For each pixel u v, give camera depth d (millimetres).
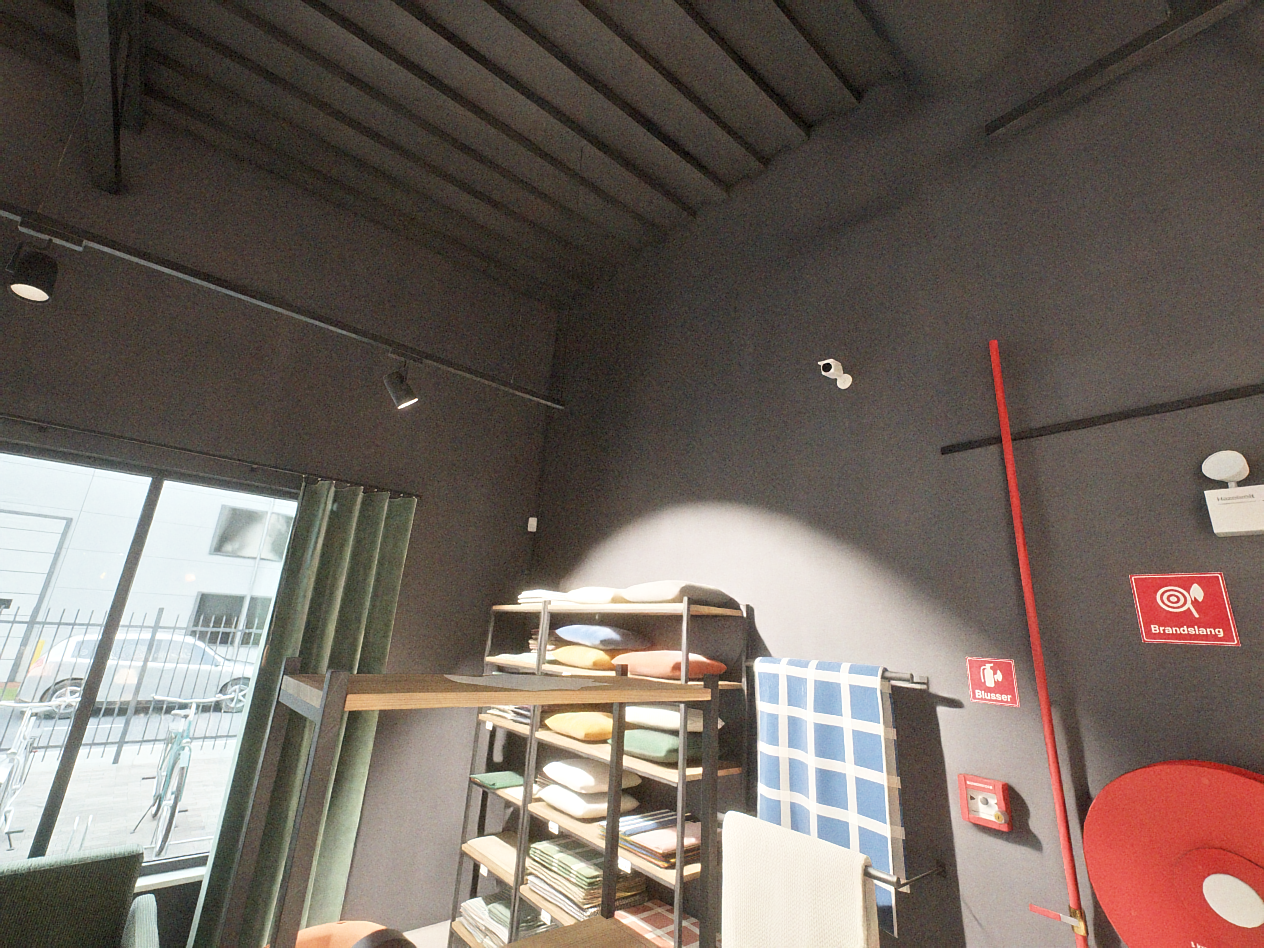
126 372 3206
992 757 1954
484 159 3628
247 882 936
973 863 1930
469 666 4136
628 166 3599
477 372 2683
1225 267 1791
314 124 3487
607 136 3436
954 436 2289
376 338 2404
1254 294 1728
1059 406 2038
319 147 3570
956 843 1979
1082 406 1986
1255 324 1711
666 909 2721
